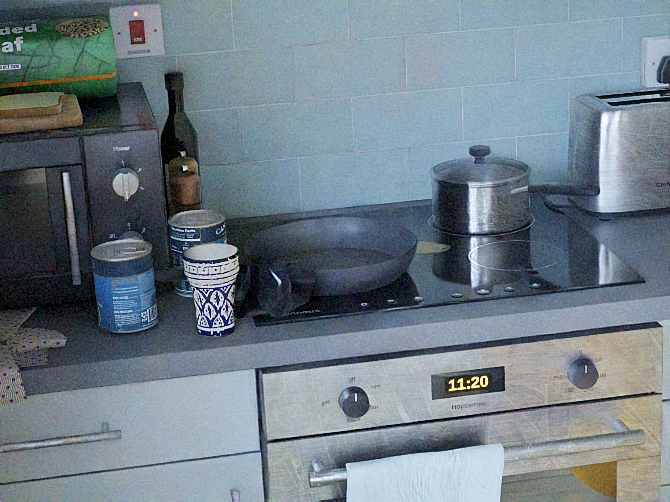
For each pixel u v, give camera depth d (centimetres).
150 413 217.6
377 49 267.2
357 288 227.5
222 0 259.6
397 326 216.7
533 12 270.5
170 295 234.2
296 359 215.0
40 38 239.4
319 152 270.7
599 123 254.8
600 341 223.0
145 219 227.3
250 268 221.5
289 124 268.2
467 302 224.2
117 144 223.2
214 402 218.9
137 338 217.4
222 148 267.2
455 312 221.0
